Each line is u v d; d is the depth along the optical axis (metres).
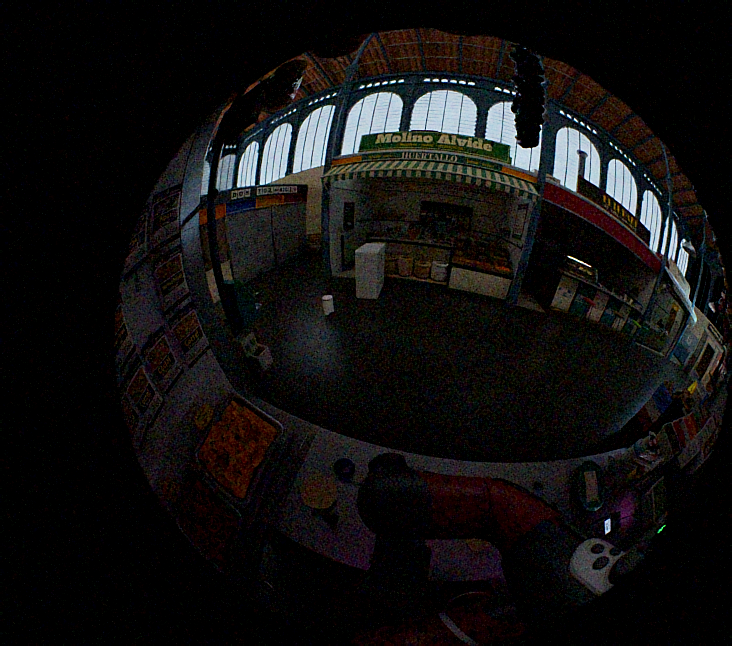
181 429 0.182
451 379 2.031
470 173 2.273
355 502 0.380
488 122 3.115
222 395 0.400
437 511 0.138
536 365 2.361
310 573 0.300
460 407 1.747
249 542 0.139
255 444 0.363
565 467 0.477
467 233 5.401
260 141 2.957
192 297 0.251
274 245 4.488
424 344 2.468
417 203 5.057
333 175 2.396
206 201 0.123
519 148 3.495
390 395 1.775
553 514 0.098
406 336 2.563
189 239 0.176
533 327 3.242
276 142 3.346
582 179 2.000
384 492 0.142
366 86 2.175
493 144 2.122
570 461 0.492
